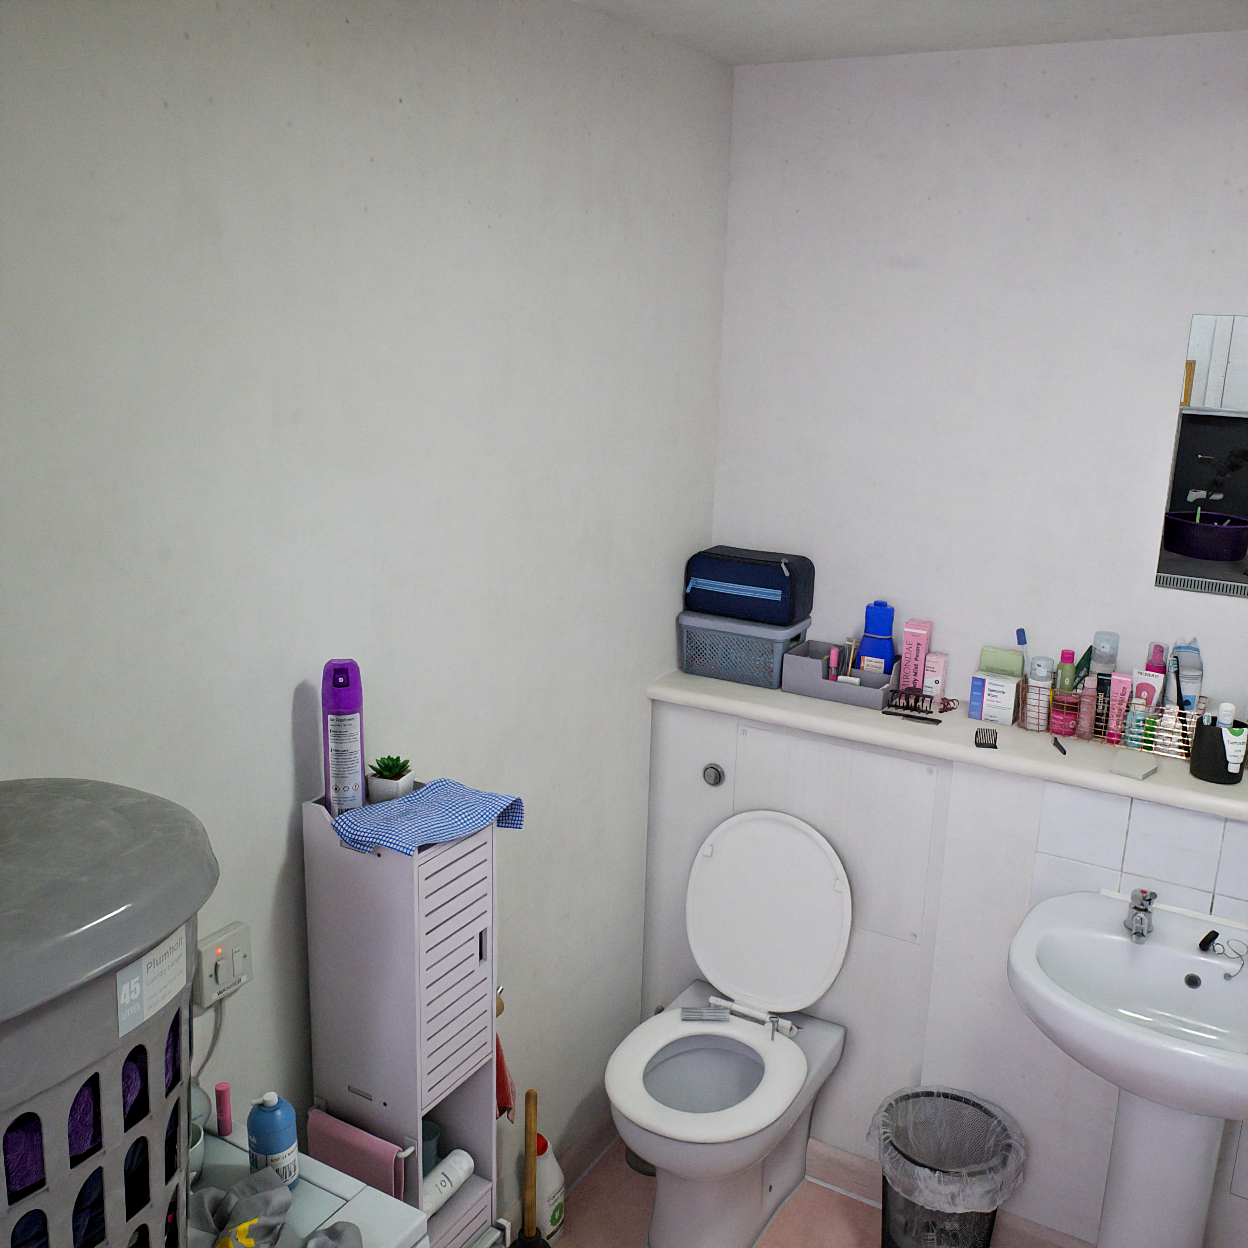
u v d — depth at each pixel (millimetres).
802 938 2563
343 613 1796
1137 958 2135
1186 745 2295
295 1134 1437
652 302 2439
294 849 1781
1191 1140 1999
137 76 1371
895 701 2601
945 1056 2519
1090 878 2287
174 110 1419
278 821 1744
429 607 1969
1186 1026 2095
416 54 1752
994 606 2547
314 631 1749
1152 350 2301
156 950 1030
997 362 2445
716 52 2452
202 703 1590
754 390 2714
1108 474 2384
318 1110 1837
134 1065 1046
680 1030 2553
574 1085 2656
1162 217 2248
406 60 1736
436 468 1931
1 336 1279
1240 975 2058
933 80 2396
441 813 1754
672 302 2509
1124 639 2432
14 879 985
